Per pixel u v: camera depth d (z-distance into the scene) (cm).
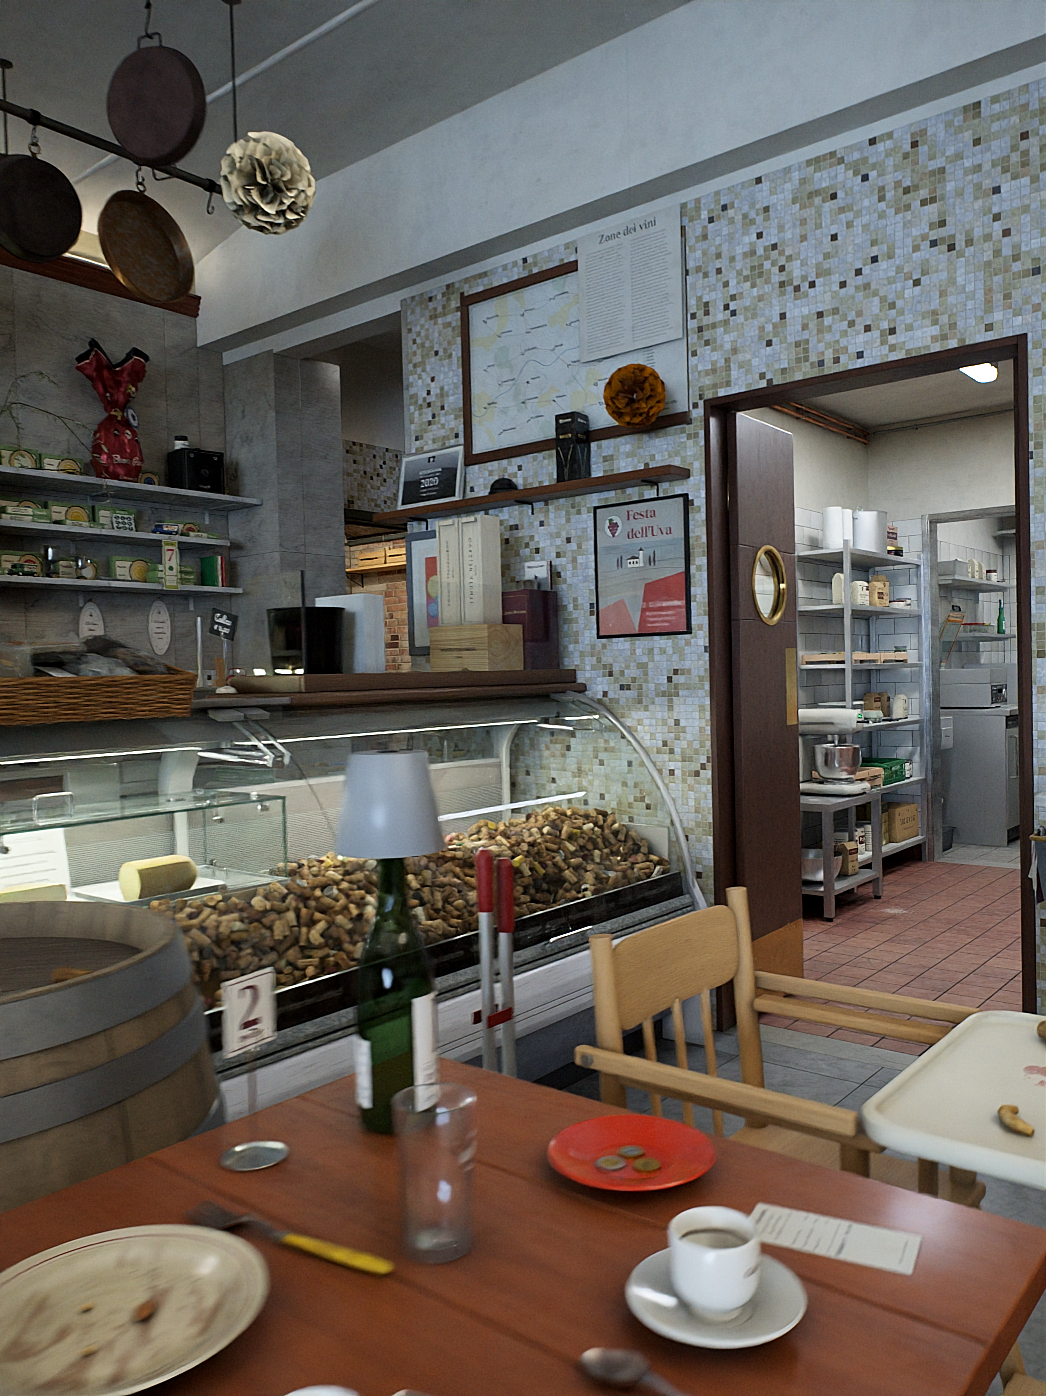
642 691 373.9
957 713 719.9
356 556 1069.7
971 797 716.2
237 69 366.8
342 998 236.6
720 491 358.2
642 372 334.9
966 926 493.7
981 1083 113.1
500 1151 101.5
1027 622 293.5
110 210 299.2
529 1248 84.2
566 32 350.5
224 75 370.2
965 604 824.6
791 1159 98.3
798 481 599.4
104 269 468.0
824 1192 92.0
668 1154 98.1
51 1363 70.3
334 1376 69.4
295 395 505.1
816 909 536.2
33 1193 101.6
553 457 394.8
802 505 603.3
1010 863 645.4
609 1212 89.5
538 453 399.0
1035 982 295.6
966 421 637.5
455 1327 74.2
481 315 412.5
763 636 374.3
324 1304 77.4
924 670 655.4
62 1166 103.9
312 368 513.0
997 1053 121.6
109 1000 111.3
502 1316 75.4
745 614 363.2
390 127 408.1
